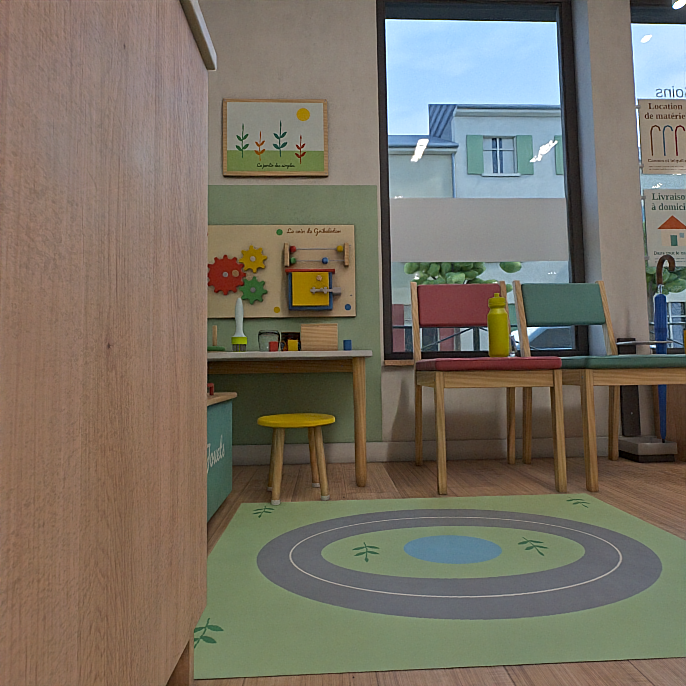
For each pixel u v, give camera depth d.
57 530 0.264
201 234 0.583
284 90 2.082
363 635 0.691
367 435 1.998
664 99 2.263
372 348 2.023
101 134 0.323
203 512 0.574
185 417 0.506
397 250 2.213
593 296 1.971
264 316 1.996
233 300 1.995
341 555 0.990
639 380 1.500
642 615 0.734
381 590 0.831
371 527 1.162
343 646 0.665
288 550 1.023
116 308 0.342
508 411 1.886
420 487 1.548
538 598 0.793
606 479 1.615
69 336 0.279
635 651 0.642
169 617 0.447
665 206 2.228
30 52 0.245
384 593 0.820
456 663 0.622
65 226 0.276
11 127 0.229
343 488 1.552
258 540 1.086
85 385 0.297
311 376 2.004
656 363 1.494
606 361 1.476
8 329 0.225
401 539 1.077
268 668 0.618
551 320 1.926
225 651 0.658
